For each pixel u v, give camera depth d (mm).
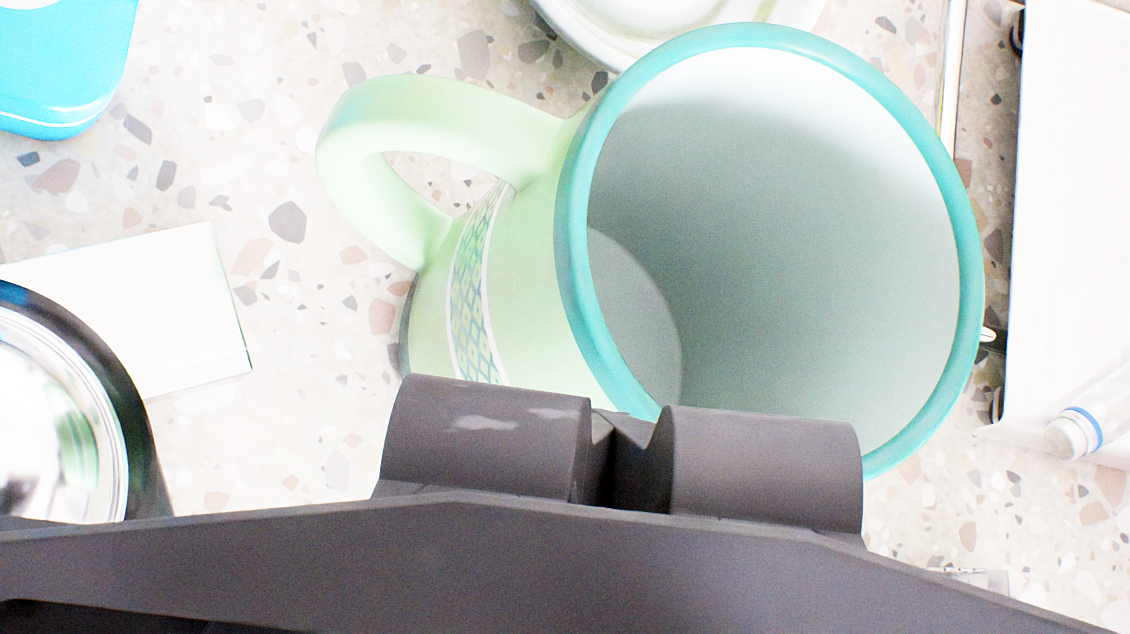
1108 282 472
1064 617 137
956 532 461
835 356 375
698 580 136
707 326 422
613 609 137
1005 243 486
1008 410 450
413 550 137
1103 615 474
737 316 411
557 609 138
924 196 349
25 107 367
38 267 368
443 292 373
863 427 345
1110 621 475
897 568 136
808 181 373
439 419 178
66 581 139
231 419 391
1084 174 476
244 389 393
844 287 375
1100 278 471
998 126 493
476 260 353
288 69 412
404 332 402
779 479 176
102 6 375
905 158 348
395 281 413
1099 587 476
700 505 176
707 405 417
